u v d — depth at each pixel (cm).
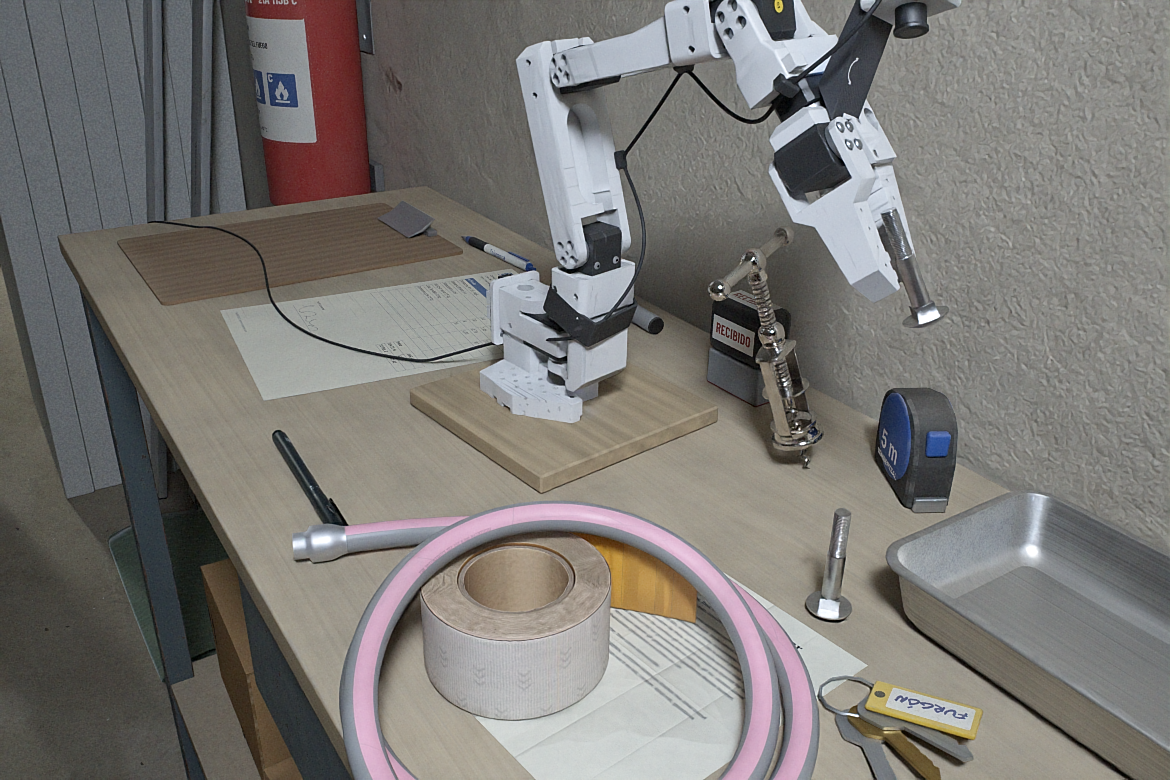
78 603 193.8
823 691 49.7
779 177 51.9
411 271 105.2
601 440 69.7
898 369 74.9
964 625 49.8
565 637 46.2
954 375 70.7
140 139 207.4
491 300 75.7
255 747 123.2
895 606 55.9
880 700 47.7
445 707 48.4
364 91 151.4
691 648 52.4
